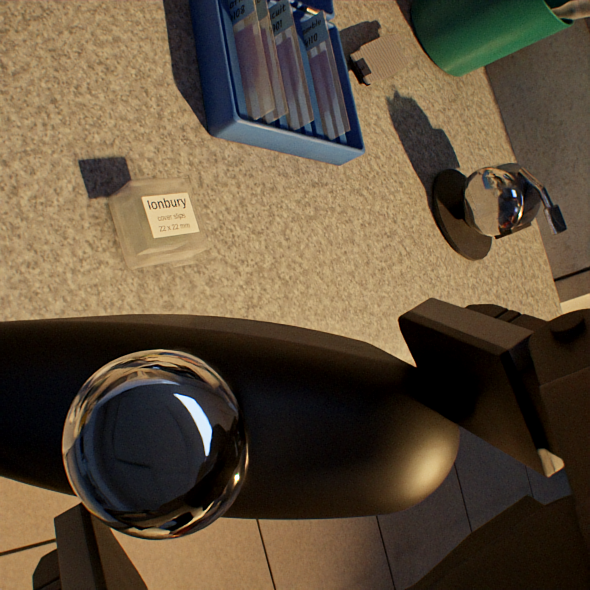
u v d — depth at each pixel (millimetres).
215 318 213
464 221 558
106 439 110
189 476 110
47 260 333
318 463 133
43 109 352
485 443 1947
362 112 524
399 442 134
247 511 136
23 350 135
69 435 111
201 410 110
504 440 134
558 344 111
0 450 134
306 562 1449
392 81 561
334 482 134
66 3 377
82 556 119
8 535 1081
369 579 1547
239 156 432
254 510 136
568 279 695
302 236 449
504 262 599
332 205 475
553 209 527
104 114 375
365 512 137
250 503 135
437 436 137
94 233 354
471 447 1902
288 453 133
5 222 324
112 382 111
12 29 350
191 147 409
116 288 354
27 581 1080
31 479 137
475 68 616
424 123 575
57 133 354
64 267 338
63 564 119
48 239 336
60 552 124
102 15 391
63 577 116
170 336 137
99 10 390
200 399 110
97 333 137
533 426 122
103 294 348
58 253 338
